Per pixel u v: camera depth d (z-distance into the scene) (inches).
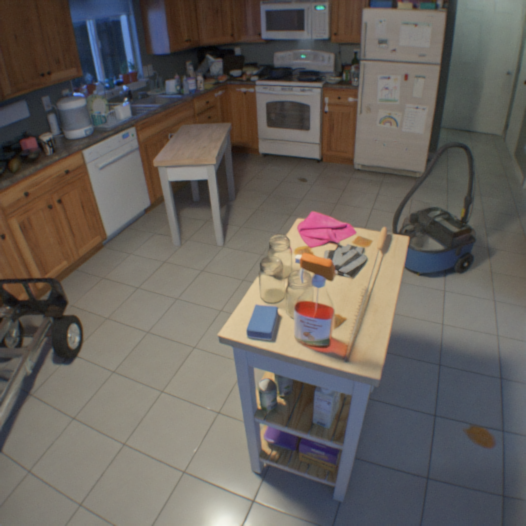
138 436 68.56
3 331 78.98
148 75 156.51
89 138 106.56
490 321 89.22
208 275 109.60
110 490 59.64
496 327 87.42
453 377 76.63
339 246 55.24
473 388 73.89
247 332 41.25
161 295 103.00
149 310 98.11
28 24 89.24
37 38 93.07
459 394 73.04
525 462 59.48
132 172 126.23
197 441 67.74
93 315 96.98
